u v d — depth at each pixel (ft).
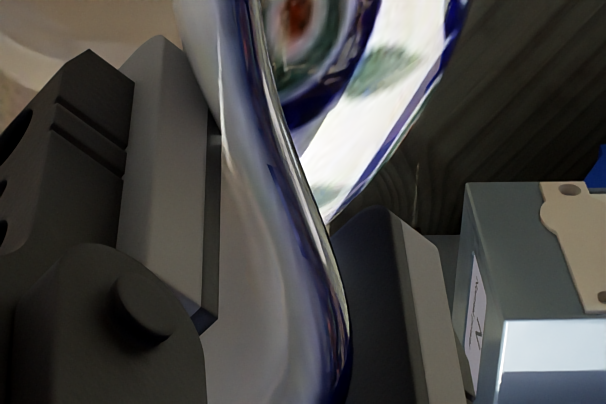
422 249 0.466
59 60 0.823
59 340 0.294
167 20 0.813
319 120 0.520
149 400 0.302
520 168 1.233
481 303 1.008
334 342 0.392
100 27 0.820
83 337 0.300
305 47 0.493
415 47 0.559
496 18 1.160
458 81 1.190
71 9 0.820
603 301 0.954
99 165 0.385
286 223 0.398
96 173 0.381
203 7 0.408
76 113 0.396
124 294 0.312
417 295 0.440
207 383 0.431
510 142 1.220
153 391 0.305
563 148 1.222
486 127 1.212
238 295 0.431
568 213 1.022
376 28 0.523
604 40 1.169
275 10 0.473
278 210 0.399
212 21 0.407
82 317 0.305
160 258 0.349
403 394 0.402
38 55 0.823
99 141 0.393
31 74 0.821
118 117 0.410
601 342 0.941
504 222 1.015
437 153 1.226
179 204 0.373
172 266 0.350
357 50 0.518
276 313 0.406
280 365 0.402
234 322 0.429
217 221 0.381
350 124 0.541
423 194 1.247
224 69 0.407
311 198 0.407
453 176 1.238
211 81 0.412
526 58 1.178
